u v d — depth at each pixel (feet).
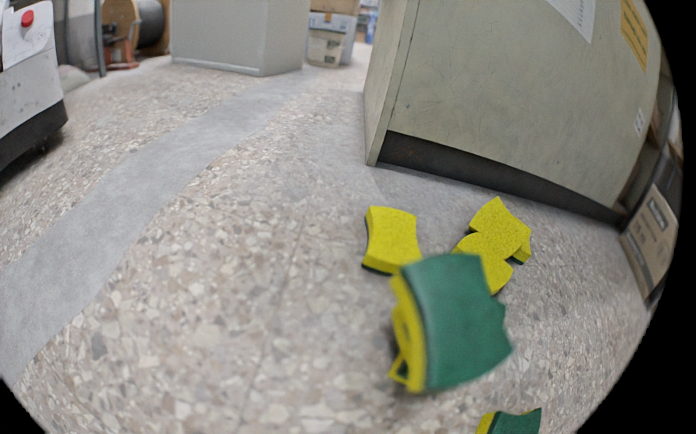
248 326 0.550
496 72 0.873
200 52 3.281
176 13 3.102
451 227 0.990
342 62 4.770
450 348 0.258
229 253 0.754
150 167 1.068
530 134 0.973
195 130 1.467
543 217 1.114
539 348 0.381
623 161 0.634
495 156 1.124
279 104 2.057
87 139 1.194
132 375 0.310
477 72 0.910
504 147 1.075
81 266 0.512
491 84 0.916
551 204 1.244
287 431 0.300
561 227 1.021
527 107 0.901
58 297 0.364
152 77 2.692
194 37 3.184
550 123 0.884
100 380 0.238
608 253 0.682
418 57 0.961
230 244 0.787
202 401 0.327
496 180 1.289
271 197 1.031
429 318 0.311
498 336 0.252
